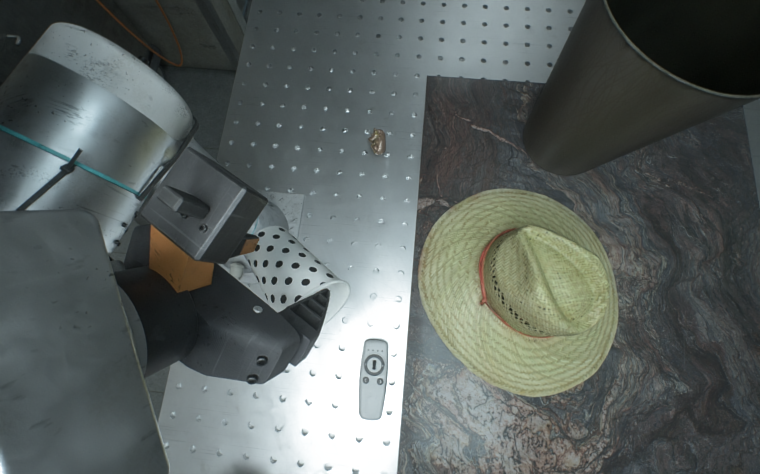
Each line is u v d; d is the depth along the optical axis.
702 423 0.555
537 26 0.745
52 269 0.090
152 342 0.146
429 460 0.556
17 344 0.081
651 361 0.579
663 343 0.585
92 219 0.101
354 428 0.574
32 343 0.083
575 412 0.565
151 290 0.153
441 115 0.700
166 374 1.423
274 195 0.666
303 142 0.700
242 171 0.689
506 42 0.741
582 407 0.567
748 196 0.640
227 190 0.147
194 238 0.147
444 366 0.589
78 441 0.088
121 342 0.102
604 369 0.579
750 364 0.573
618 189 0.651
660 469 0.543
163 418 0.587
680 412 0.560
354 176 0.679
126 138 0.265
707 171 0.654
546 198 0.646
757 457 0.542
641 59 0.381
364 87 0.725
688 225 0.631
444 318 0.590
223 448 0.573
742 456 0.543
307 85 0.731
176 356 0.164
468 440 0.561
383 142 0.668
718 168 0.654
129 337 0.104
